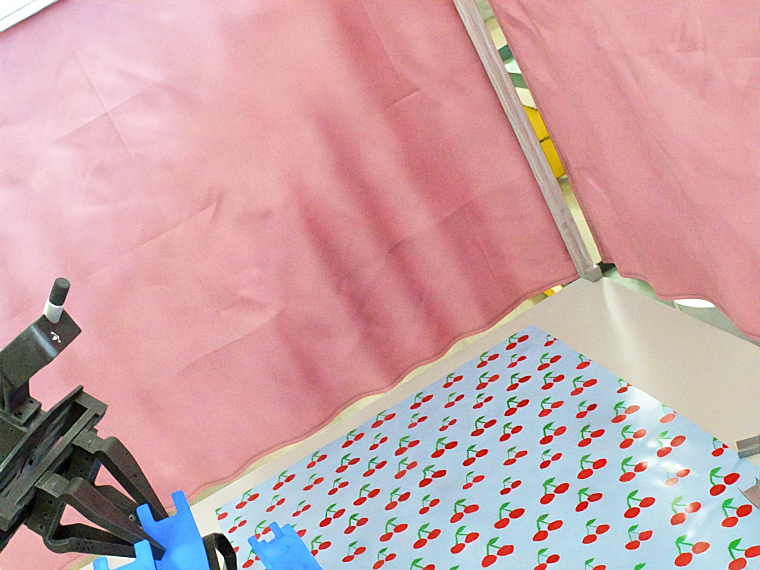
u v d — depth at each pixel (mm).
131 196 1309
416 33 1364
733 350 1110
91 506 661
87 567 1369
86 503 660
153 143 1306
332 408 1438
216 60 1303
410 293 1429
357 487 1235
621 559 894
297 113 1345
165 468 1391
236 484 1394
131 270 1333
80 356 1330
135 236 1325
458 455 1193
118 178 1301
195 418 1380
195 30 1288
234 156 1335
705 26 882
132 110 1291
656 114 1052
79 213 1295
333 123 1368
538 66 1303
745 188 985
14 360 641
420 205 1408
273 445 1429
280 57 1326
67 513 1380
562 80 1245
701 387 1078
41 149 1269
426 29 1361
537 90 1339
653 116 1064
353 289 1411
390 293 1425
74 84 1264
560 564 929
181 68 1296
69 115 1273
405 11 1354
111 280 1318
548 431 1147
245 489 1368
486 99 1394
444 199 1423
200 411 1384
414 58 1376
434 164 1413
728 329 1469
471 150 1419
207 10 1298
